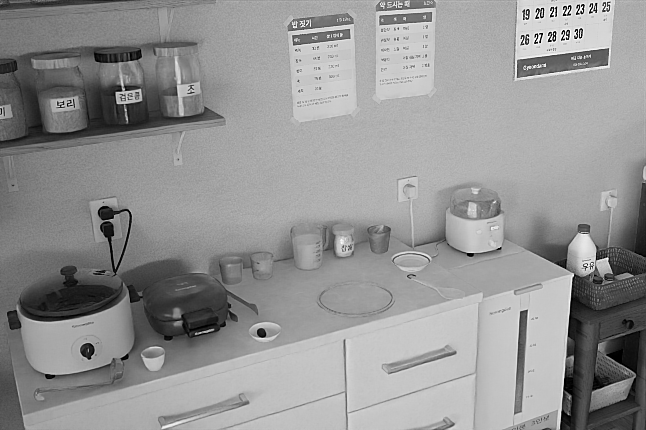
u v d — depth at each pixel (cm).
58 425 169.1
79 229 207.6
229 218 226.0
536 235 281.9
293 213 234.8
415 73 238.6
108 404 173.0
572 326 258.7
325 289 214.8
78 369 176.2
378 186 245.4
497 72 252.4
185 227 220.8
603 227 296.1
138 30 198.7
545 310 231.6
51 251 206.0
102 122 195.0
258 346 187.5
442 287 213.6
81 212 206.4
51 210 202.8
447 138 251.5
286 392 193.4
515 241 278.3
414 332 205.9
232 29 209.5
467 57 245.5
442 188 256.8
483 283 227.5
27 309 174.3
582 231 254.4
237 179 223.4
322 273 226.4
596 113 276.9
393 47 232.4
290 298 211.6
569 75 266.1
